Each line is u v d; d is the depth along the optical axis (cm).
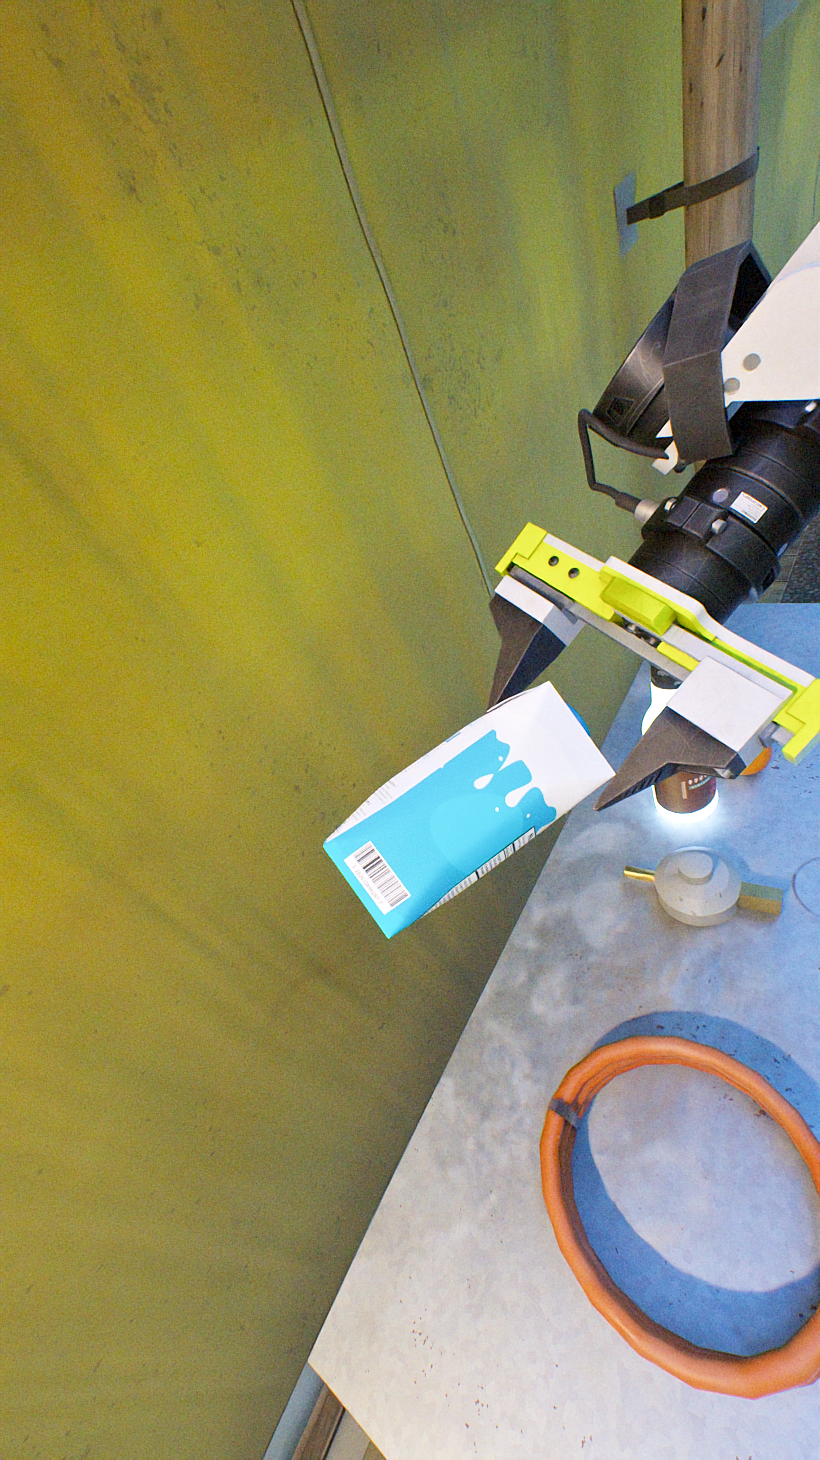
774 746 63.5
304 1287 94.8
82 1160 61.3
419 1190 48.7
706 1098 45.7
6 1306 58.1
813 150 221.6
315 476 69.9
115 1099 63.1
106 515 52.9
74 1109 59.7
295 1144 87.4
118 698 56.3
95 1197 63.2
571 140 100.3
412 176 74.1
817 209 243.6
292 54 59.7
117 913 59.8
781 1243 39.5
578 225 106.6
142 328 52.8
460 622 97.4
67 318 48.4
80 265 48.5
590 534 132.6
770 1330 37.4
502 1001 56.4
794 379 23.2
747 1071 42.3
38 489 48.5
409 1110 111.4
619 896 58.9
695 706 26.9
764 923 52.3
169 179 52.6
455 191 80.6
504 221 90.0
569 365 112.6
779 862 55.3
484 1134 49.6
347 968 89.8
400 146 71.9
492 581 103.2
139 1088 65.2
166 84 51.5
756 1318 37.9
